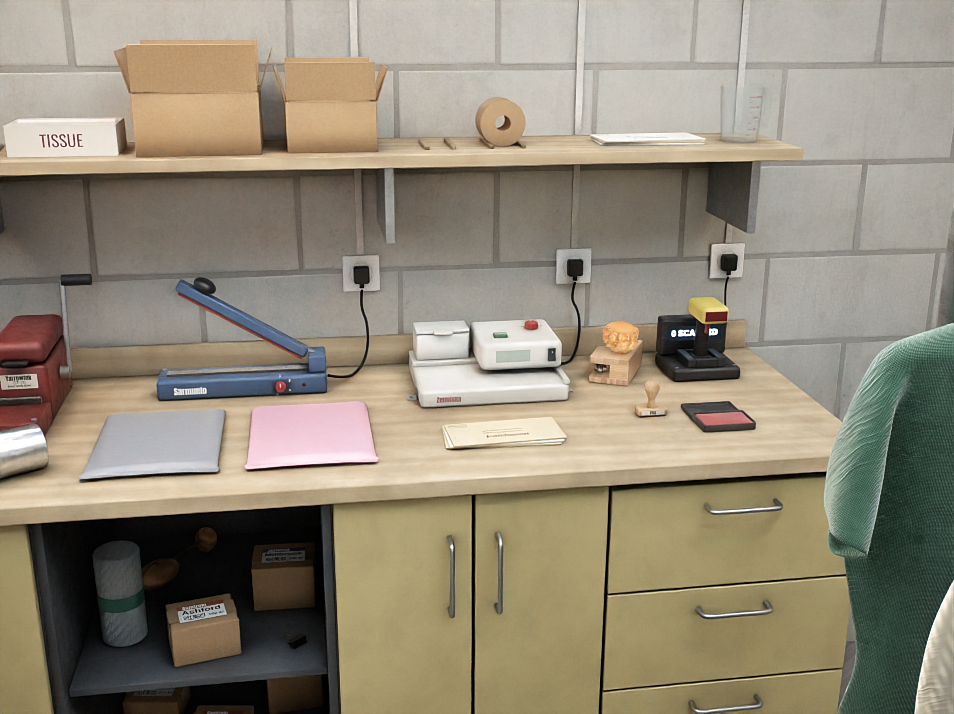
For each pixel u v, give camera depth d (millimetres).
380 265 2530
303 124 2181
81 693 2071
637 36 2460
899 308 2784
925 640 1150
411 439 2158
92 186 2372
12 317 2433
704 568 2149
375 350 2571
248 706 2504
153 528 2629
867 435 1058
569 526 2070
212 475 1993
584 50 2450
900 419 1079
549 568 2092
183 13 2292
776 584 2188
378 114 2422
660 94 2511
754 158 2298
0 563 1910
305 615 2316
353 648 2078
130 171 2103
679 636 2190
